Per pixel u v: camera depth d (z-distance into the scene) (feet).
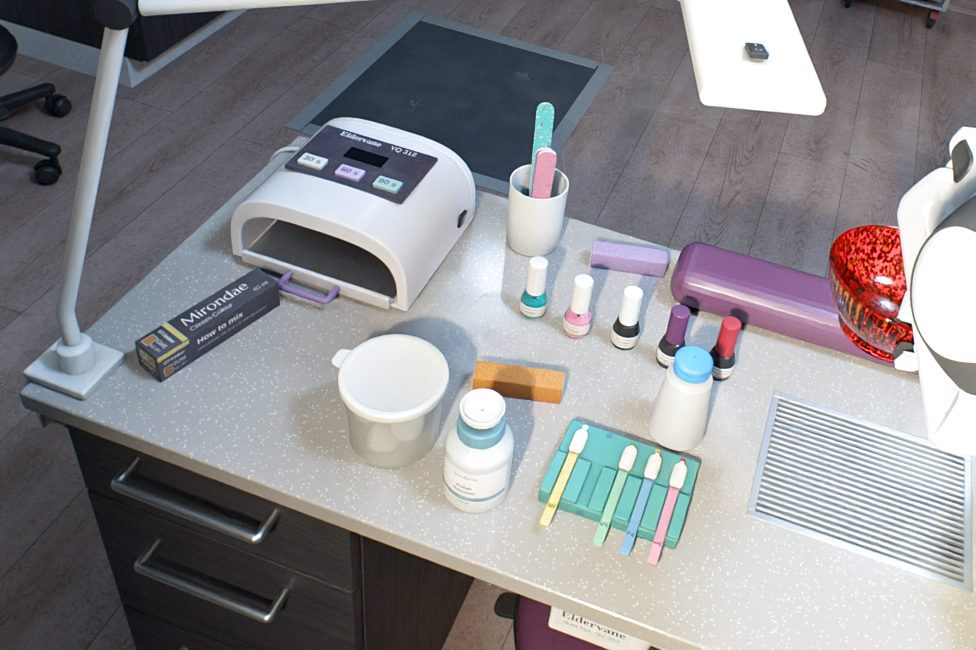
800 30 11.496
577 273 3.911
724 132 9.475
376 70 9.519
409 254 3.520
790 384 3.581
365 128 3.920
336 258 3.718
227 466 2.989
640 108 9.622
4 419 5.825
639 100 9.740
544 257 3.961
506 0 11.102
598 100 9.636
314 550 3.231
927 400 2.138
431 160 3.789
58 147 7.444
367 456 3.086
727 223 8.320
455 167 3.883
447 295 3.712
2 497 5.423
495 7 10.928
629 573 2.883
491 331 3.592
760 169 9.045
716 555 2.970
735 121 9.665
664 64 10.399
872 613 2.885
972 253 1.477
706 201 8.532
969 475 3.352
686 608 2.818
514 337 3.584
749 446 3.324
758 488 3.190
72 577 5.117
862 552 3.048
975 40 11.921
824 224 8.494
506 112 9.231
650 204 8.389
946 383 2.078
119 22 2.390
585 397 3.400
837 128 9.819
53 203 7.392
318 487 2.973
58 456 5.676
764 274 3.782
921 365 2.193
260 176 4.132
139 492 3.142
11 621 4.896
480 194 4.236
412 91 9.304
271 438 3.091
